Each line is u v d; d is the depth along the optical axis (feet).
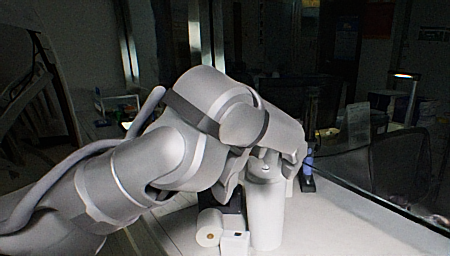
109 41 6.076
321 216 2.824
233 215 2.757
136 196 0.709
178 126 0.709
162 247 2.320
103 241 0.855
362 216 2.871
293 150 1.072
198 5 3.161
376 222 2.787
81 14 5.685
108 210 0.725
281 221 2.262
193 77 0.699
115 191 0.701
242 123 0.743
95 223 0.723
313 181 3.313
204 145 0.702
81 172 0.717
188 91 0.688
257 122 0.813
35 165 9.513
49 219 0.736
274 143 0.958
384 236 2.587
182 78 0.699
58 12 5.516
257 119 0.808
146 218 2.636
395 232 2.654
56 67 7.837
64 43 5.656
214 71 0.732
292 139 1.010
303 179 3.289
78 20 5.683
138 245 3.863
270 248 2.291
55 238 0.743
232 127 0.722
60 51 5.655
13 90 7.042
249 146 0.870
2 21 5.316
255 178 2.056
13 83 7.285
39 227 0.722
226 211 2.750
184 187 0.724
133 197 0.710
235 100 0.714
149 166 0.681
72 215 0.704
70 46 5.716
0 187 8.152
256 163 3.310
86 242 0.797
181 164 0.695
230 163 0.965
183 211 2.777
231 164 0.964
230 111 0.701
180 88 0.694
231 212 2.756
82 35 5.774
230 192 1.070
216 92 0.681
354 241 2.492
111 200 0.710
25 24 5.421
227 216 2.737
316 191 3.307
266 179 2.046
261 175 2.082
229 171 0.969
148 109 0.715
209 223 2.253
